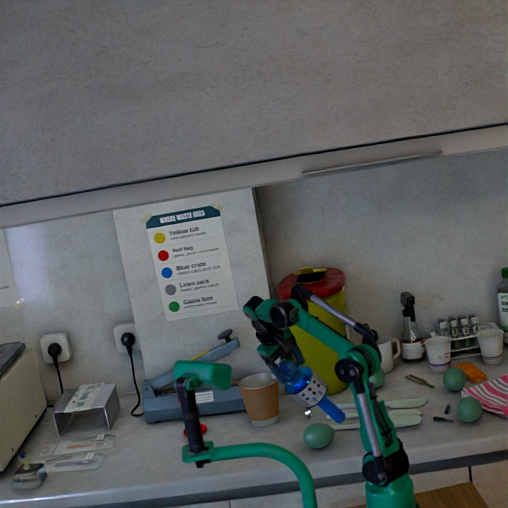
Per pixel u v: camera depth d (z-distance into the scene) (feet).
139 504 6.736
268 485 6.642
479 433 6.299
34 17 5.757
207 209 7.413
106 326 8.276
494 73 5.701
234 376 7.756
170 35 5.747
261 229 7.811
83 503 6.489
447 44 5.673
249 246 7.473
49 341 8.215
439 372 7.598
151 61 5.793
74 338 8.321
